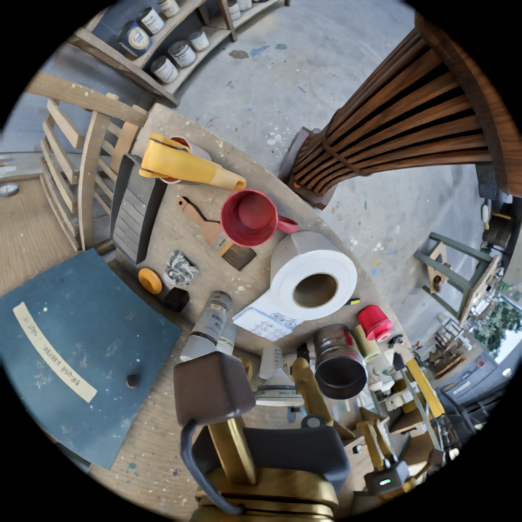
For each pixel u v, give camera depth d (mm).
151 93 582
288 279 188
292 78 605
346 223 1089
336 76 529
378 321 269
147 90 525
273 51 470
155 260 334
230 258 287
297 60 502
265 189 238
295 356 457
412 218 950
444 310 1559
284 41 396
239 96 717
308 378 98
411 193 852
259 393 195
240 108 769
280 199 243
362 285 306
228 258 287
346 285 185
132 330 196
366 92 120
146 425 98
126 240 285
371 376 464
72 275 140
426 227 948
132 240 285
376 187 913
